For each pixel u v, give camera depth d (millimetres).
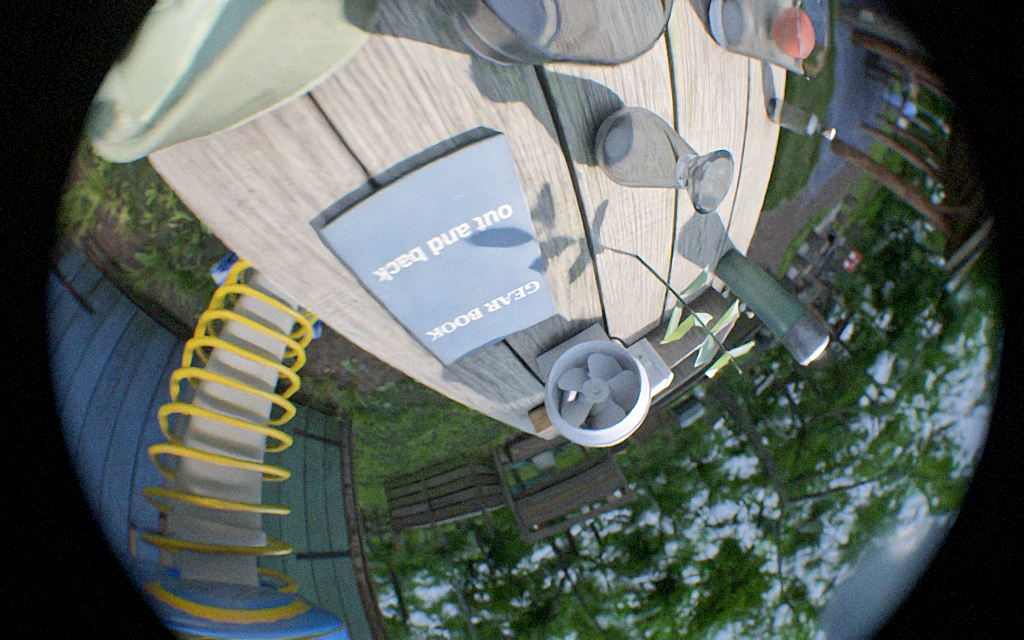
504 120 150
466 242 196
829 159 1594
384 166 142
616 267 307
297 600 95
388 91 109
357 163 139
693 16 102
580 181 207
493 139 146
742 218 344
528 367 428
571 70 134
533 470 6488
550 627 6375
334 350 1111
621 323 415
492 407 464
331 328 1017
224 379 226
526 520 2458
